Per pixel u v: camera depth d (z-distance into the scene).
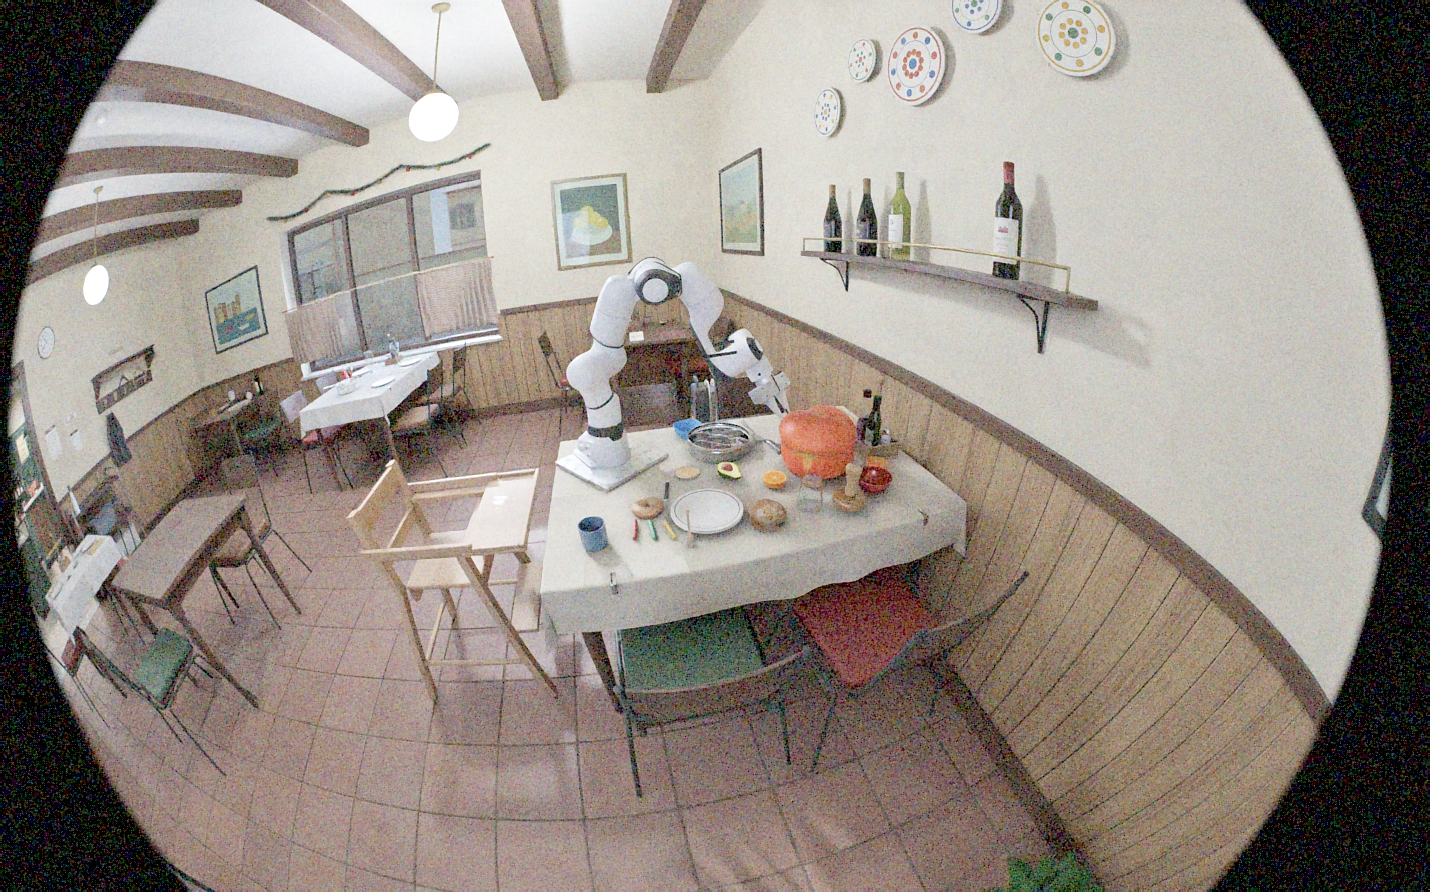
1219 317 0.334
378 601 1.677
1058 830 0.519
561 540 1.079
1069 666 0.720
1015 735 0.855
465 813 0.838
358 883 0.424
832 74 1.372
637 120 3.065
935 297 1.201
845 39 1.193
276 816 0.474
